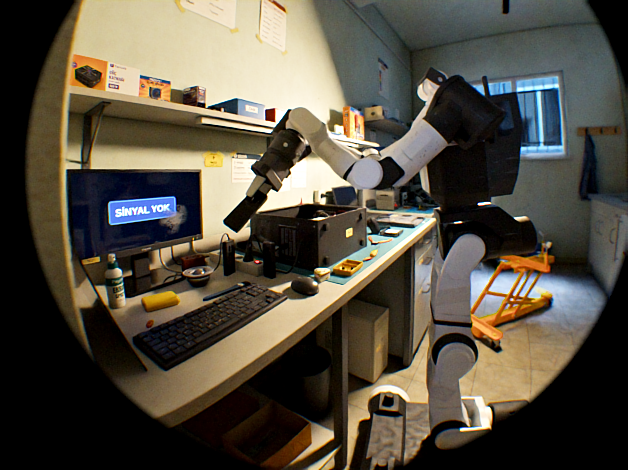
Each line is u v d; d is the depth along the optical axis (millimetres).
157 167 983
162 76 996
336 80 2135
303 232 970
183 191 942
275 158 690
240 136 1326
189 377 414
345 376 853
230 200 1269
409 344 1509
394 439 846
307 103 1802
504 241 734
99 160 811
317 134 719
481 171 709
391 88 3255
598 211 2363
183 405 347
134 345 483
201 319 577
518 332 1742
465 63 3618
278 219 1040
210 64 1182
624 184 2582
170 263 990
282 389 1351
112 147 847
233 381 431
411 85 4041
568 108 2952
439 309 786
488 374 1367
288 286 824
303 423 854
